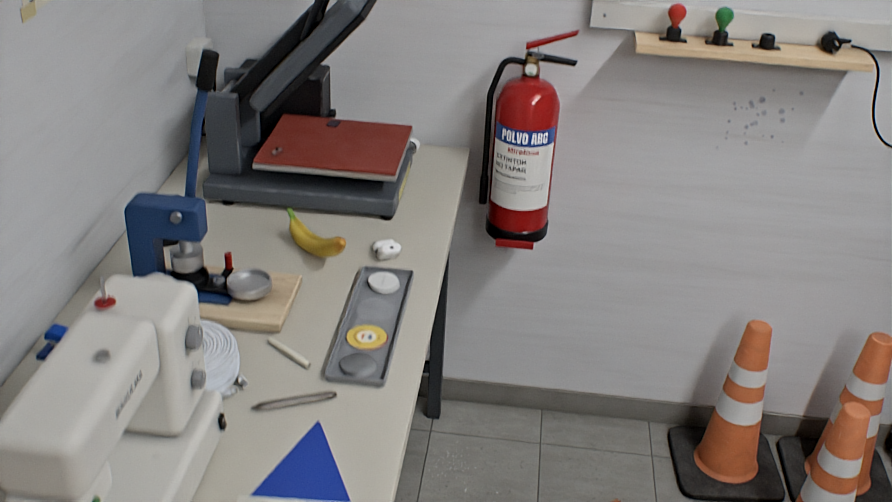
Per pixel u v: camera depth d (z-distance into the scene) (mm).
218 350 1548
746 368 2402
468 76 2316
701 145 2333
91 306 1270
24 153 1552
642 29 2180
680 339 2617
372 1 1915
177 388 1294
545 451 2634
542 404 2771
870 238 2402
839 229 2400
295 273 1859
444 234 2010
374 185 2076
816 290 2493
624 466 2597
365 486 1387
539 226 2330
